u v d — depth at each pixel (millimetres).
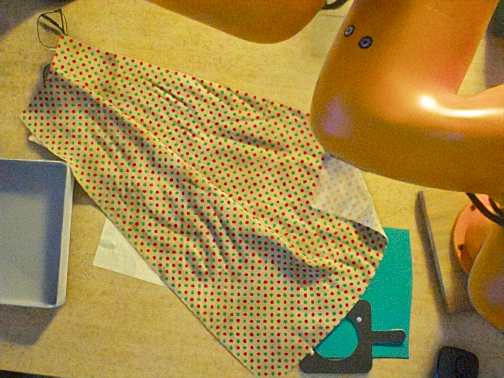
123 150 785
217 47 794
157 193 777
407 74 311
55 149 780
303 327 761
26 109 794
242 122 785
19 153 792
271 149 782
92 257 780
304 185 778
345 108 316
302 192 777
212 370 766
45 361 773
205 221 774
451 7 317
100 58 796
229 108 787
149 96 791
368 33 322
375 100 309
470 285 422
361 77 315
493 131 297
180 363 768
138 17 800
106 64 796
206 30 796
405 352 760
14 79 799
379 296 766
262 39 291
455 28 319
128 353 770
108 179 782
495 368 757
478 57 784
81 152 783
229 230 770
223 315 769
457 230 744
